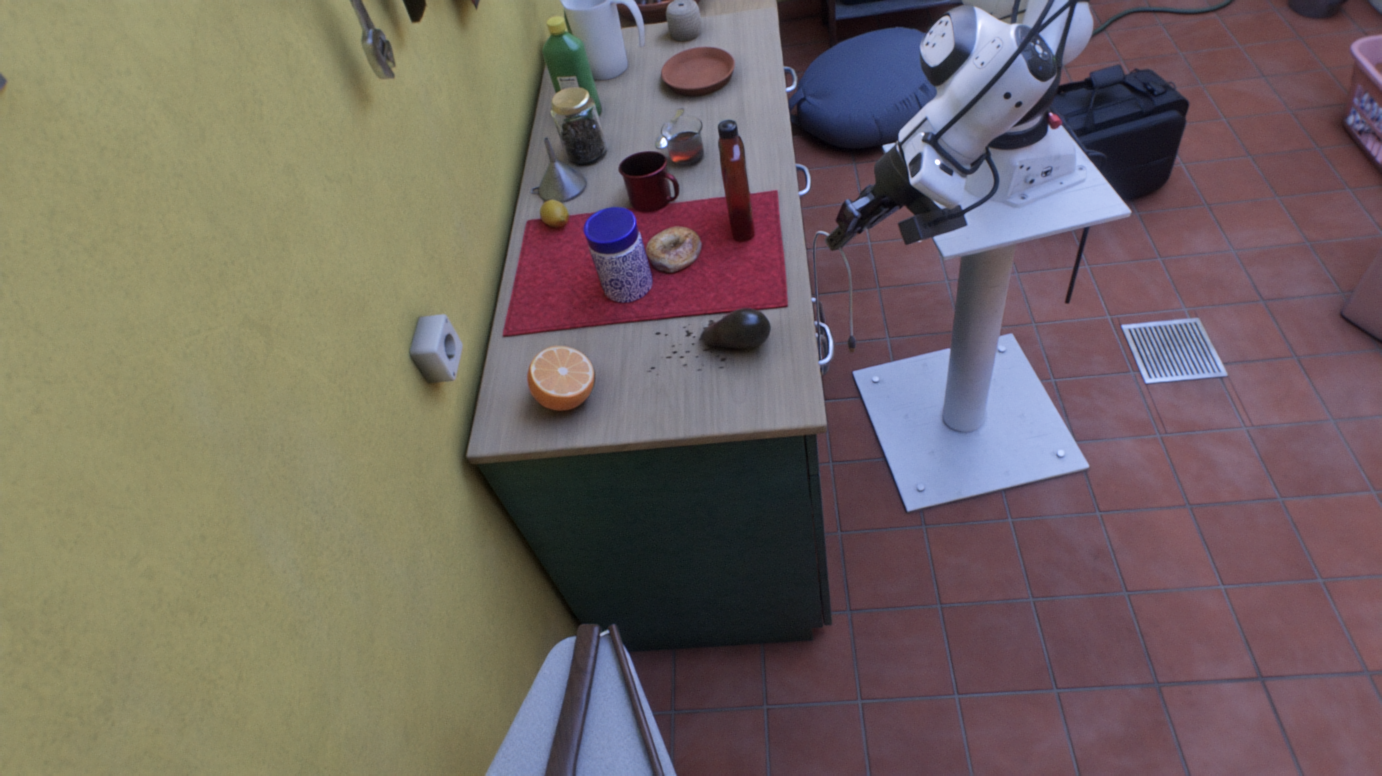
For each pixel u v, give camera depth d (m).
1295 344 2.217
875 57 2.864
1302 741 1.647
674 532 1.507
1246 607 1.819
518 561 1.515
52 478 0.599
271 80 0.911
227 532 0.772
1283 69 2.920
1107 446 2.108
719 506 1.438
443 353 1.187
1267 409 2.109
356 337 1.033
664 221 1.557
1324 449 2.021
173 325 0.731
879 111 2.794
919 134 1.006
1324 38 2.995
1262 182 2.599
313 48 1.002
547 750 0.979
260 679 0.797
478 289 1.453
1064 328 2.357
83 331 0.638
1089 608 1.865
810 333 1.344
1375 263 2.098
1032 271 2.507
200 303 0.767
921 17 3.449
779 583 1.671
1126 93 2.463
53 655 0.586
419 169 1.263
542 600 1.624
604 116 1.805
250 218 0.851
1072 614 1.862
